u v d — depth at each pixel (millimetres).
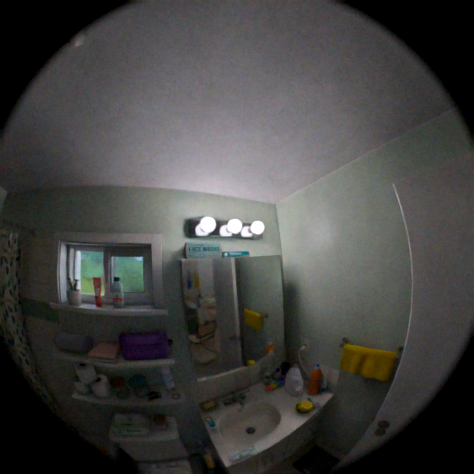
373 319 413
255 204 1042
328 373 520
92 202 537
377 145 388
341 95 233
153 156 493
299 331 820
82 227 491
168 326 609
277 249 1048
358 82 166
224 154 555
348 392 351
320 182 750
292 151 538
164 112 309
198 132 420
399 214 357
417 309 182
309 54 139
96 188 556
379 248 447
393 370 211
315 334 700
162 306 614
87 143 295
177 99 276
